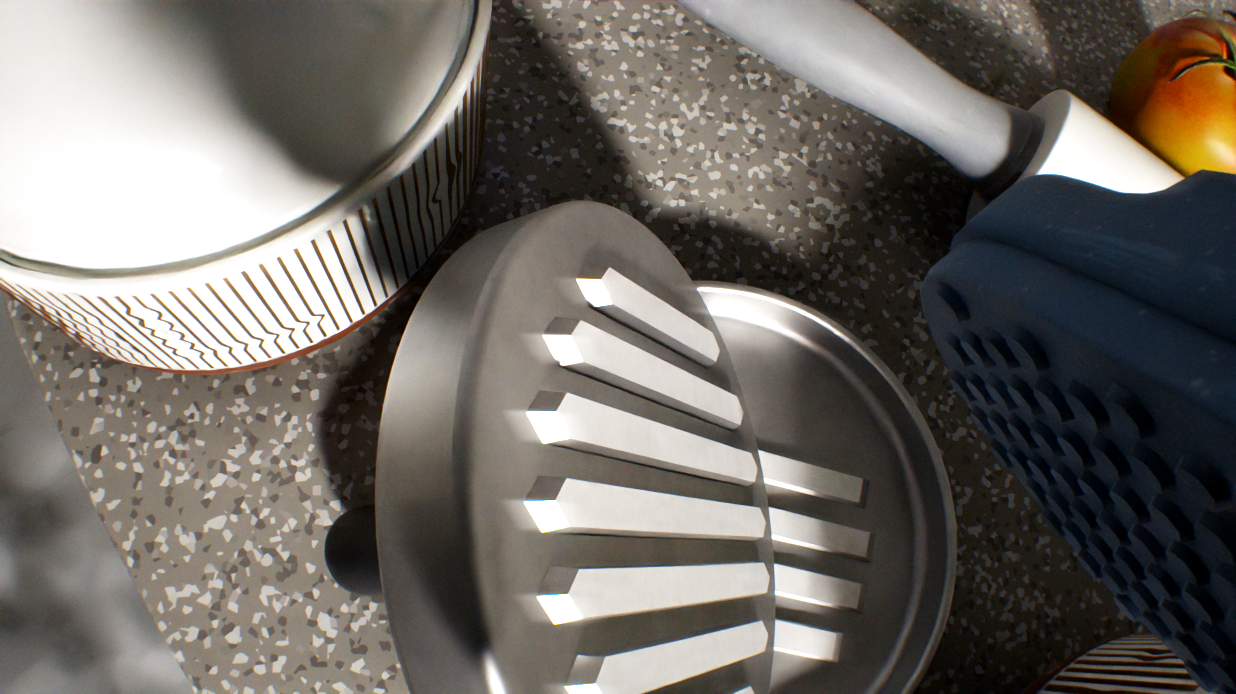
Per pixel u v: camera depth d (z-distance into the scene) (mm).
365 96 121
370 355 202
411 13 124
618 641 115
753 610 166
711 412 159
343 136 121
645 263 154
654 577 123
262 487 187
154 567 176
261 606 178
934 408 224
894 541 205
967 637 205
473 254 118
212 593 177
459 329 104
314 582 182
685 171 235
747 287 207
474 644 90
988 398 56
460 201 176
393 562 95
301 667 176
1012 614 209
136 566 176
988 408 60
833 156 246
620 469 127
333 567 165
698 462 148
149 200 109
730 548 162
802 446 209
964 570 211
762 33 221
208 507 183
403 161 131
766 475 203
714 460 155
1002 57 275
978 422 63
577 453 116
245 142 111
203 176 110
